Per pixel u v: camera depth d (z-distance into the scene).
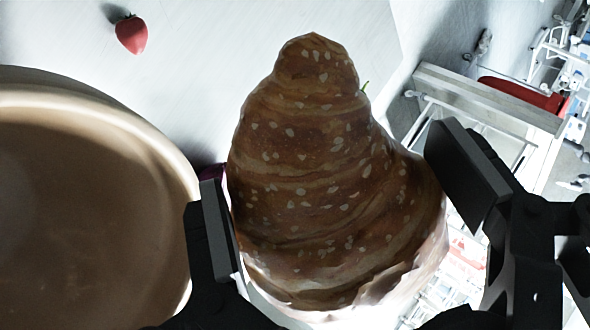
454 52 3.204
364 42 0.589
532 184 3.138
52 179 0.315
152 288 0.345
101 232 0.338
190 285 0.332
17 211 0.319
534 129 2.427
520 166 2.611
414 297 7.672
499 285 0.111
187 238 0.125
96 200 0.325
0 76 0.169
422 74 2.788
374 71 0.651
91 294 0.344
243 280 0.122
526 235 0.111
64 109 0.189
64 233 0.338
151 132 0.230
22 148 0.287
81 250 0.342
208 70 0.406
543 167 2.707
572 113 6.393
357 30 0.561
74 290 0.343
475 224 0.134
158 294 0.342
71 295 0.342
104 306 0.344
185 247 0.322
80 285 0.344
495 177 0.125
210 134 0.451
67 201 0.327
